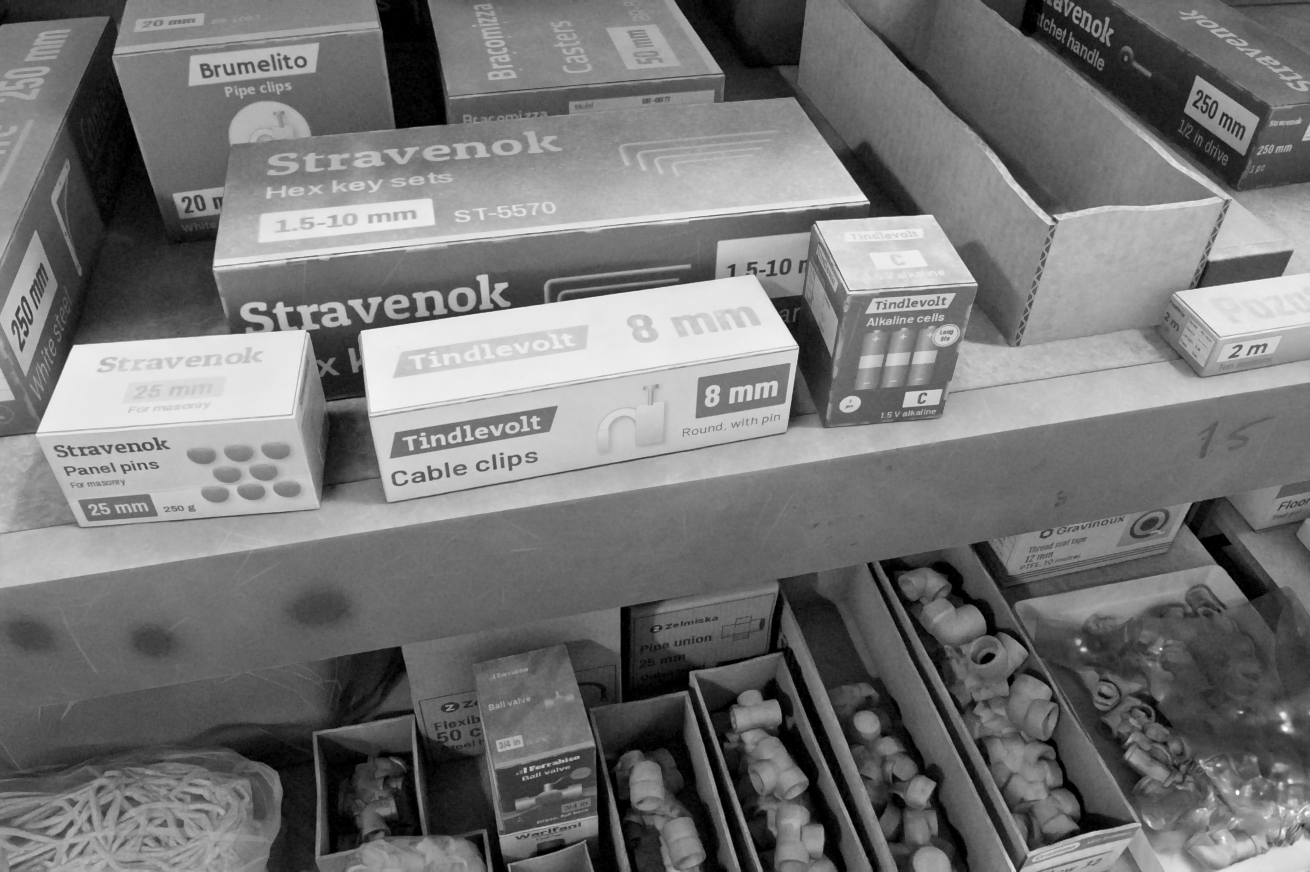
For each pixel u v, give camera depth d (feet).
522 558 1.335
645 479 1.314
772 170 1.436
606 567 1.385
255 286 1.266
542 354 1.259
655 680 4.171
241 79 1.534
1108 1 2.127
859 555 1.501
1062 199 1.807
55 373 1.408
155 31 1.523
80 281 1.545
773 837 3.594
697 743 3.727
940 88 2.131
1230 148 1.886
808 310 1.410
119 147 1.806
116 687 1.315
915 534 1.500
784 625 4.185
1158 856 3.742
